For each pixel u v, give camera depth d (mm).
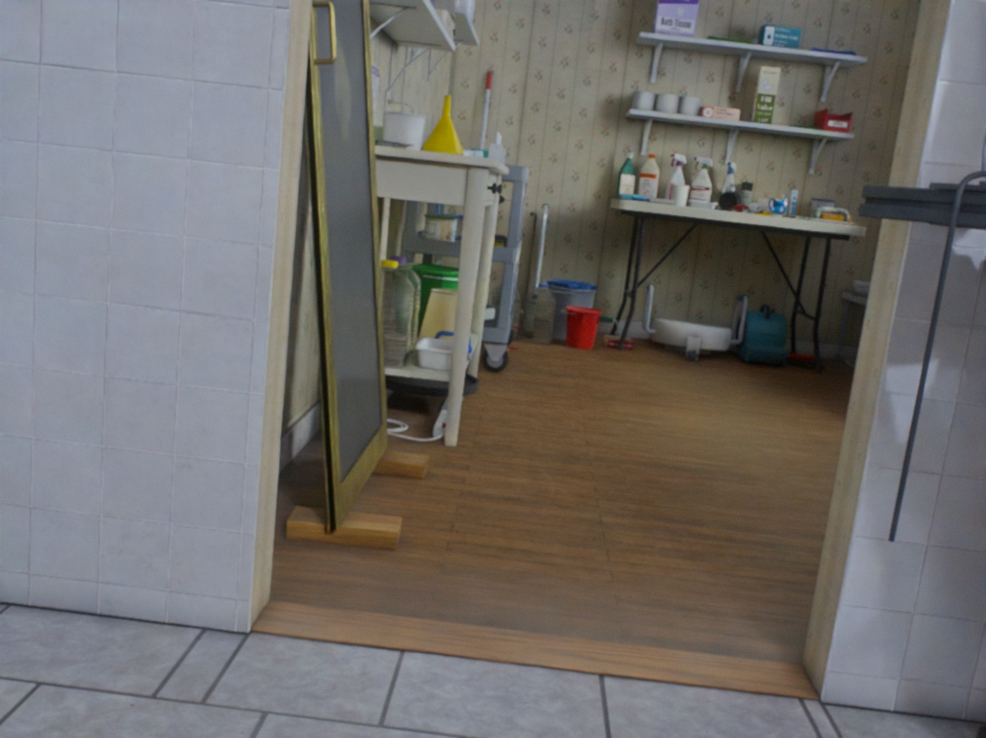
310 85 1697
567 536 2067
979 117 1303
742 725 1377
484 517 2128
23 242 1388
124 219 1376
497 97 5118
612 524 2176
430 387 2933
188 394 1419
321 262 1753
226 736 1213
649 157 5049
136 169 1363
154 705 1263
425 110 4267
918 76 1369
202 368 1411
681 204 4678
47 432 1439
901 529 1412
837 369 4940
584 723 1337
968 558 1416
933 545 1416
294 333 2313
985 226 1060
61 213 1379
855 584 1430
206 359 1408
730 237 5200
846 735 1381
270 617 1534
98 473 1447
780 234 5186
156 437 1433
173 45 1330
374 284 2328
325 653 1452
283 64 1328
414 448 2613
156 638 1437
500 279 5292
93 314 1403
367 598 1655
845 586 1431
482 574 1813
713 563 2004
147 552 1467
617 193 5075
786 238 5189
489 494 2292
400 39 3175
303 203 2252
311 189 1730
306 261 2350
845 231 4558
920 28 1382
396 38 3162
